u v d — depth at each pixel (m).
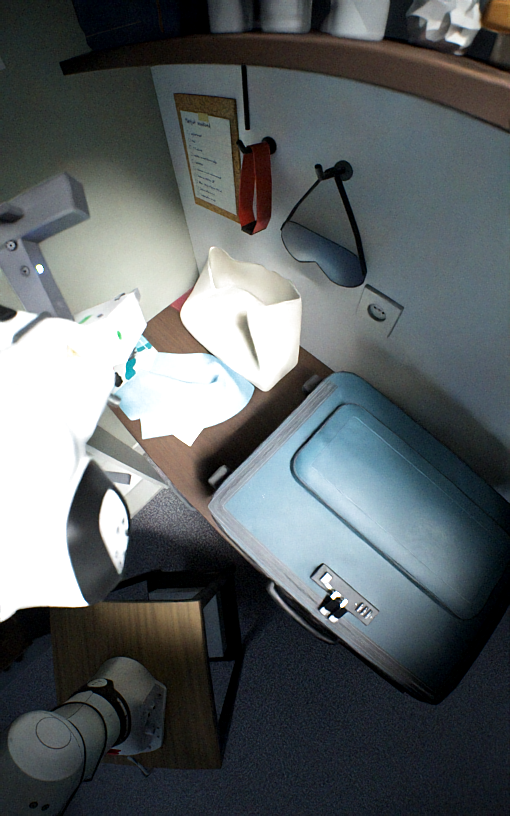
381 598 0.370
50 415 0.133
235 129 0.413
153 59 0.193
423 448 0.460
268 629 1.110
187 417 0.728
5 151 0.342
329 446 0.451
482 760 0.749
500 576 0.352
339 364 0.755
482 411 0.484
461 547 0.375
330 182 0.392
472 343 0.412
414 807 0.693
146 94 0.435
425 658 0.326
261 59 0.147
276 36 0.130
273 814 0.728
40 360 0.148
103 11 0.192
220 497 0.442
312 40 0.120
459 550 0.373
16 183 0.394
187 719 0.438
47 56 0.279
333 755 0.844
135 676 0.450
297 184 0.437
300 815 0.721
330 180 0.390
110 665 0.462
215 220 0.674
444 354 0.474
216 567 1.231
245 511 0.434
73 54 0.300
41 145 0.379
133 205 0.616
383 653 0.336
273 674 1.024
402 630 0.348
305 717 0.932
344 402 0.500
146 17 0.176
